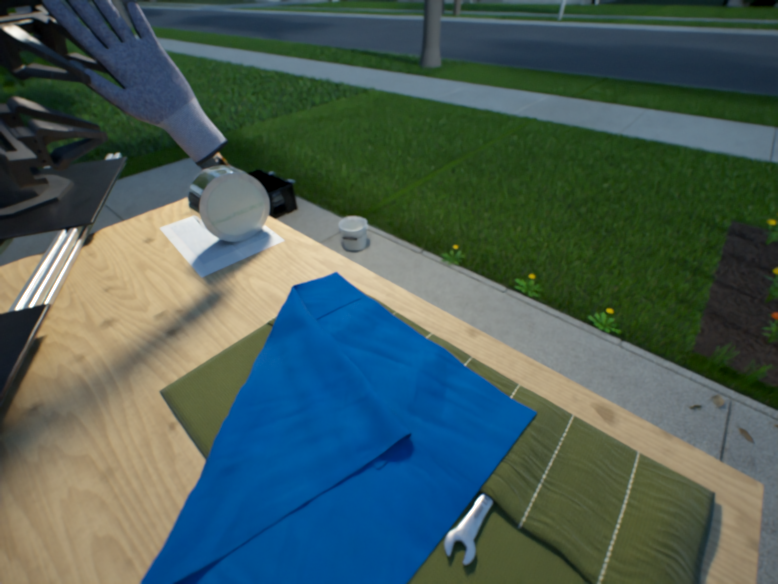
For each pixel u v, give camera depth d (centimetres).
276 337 47.3
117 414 40.6
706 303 170.3
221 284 57.8
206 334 49.6
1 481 35.3
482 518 31.5
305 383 42.4
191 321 51.6
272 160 322.5
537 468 34.5
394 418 37.4
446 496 33.2
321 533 31.1
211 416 40.0
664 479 33.2
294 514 32.3
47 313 53.1
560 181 272.8
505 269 194.9
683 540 29.2
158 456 36.9
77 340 49.3
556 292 176.9
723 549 29.9
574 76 552.7
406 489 33.8
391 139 358.7
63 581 29.3
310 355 44.9
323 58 748.0
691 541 29.3
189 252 64.9
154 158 329.3
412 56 728.6
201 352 47.2
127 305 54.5
